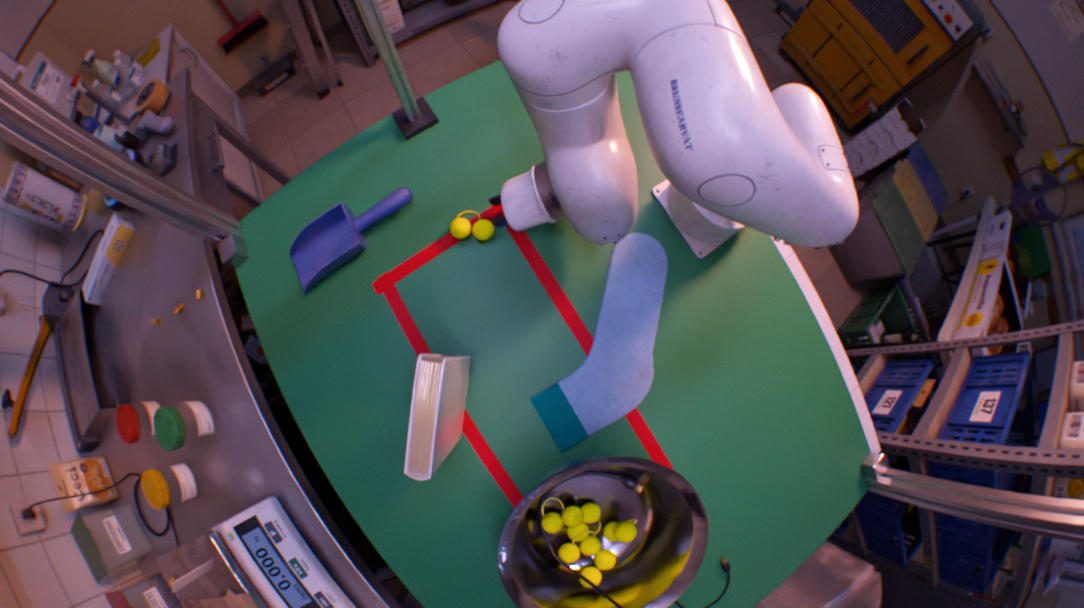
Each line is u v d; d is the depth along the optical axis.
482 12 1.642
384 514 0.444
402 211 0.517
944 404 0.524
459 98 0.553
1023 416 0.345
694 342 0.502
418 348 0.486
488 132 0.543
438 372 0.318
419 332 0.489
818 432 0.485
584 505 0.441
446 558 0.437
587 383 0.485
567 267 0.512
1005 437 0.295
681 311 0.509
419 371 0.316
